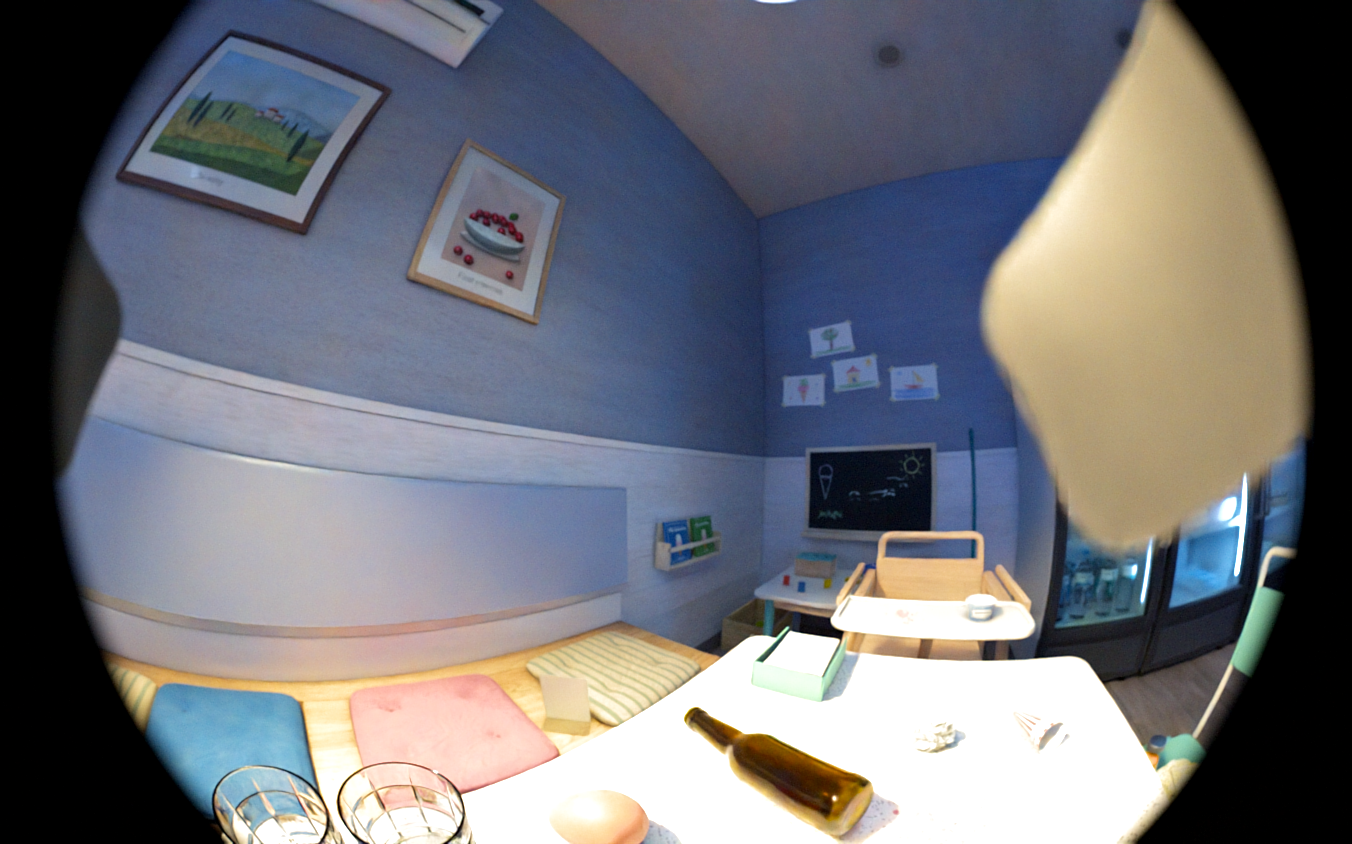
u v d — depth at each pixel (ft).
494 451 3.144
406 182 2.412
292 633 1.274
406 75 2.137
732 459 6.872
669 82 5.279
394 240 2.390
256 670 0.890
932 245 6.428
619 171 4.879
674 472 5.372
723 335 7.032
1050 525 3.104
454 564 2.480
